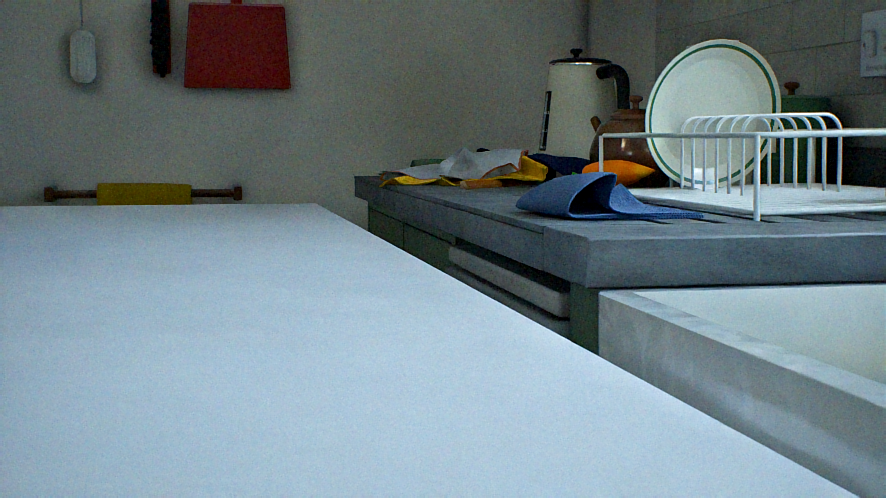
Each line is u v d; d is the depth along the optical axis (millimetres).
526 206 1117
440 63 2655
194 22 2469
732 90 1430
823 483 390
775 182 1591
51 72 2477
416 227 1692
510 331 694
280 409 494
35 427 463
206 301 817
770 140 1446
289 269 1015
